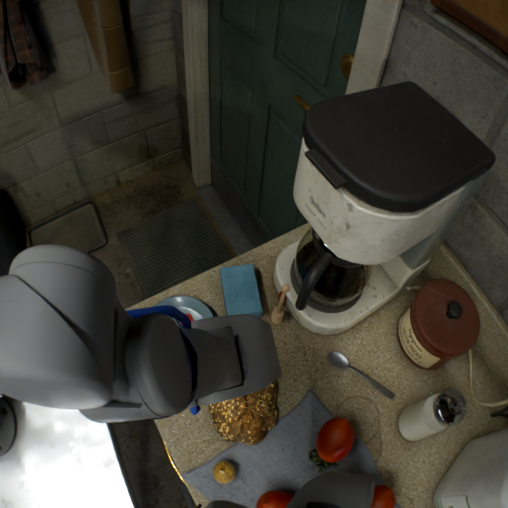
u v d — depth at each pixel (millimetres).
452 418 403
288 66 968
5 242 1482
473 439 488
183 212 1894
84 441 470
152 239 1794
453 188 362
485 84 422
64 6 1112
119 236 1795
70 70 1343
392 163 360
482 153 390
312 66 866
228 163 1672
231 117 1443
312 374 570
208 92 1535
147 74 1578
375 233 376
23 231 1792
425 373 570
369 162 358
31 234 1776
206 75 1459
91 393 148
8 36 951
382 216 354
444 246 619
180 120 1903
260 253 695
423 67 515
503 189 467
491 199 496
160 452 1254
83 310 158
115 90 1388
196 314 616
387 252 404
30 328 137
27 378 129
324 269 490
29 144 1480
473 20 370
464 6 375
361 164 355
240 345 378
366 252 405
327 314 586
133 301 1608
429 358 535
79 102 1487
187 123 1800
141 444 1265
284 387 556
